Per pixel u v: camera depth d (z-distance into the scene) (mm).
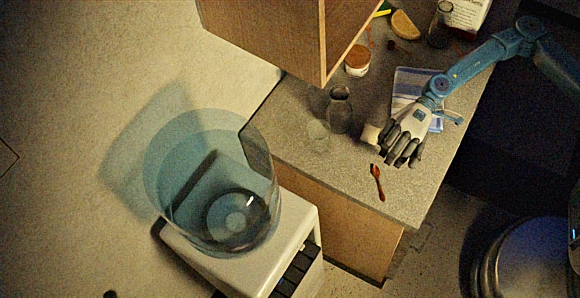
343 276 1989
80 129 839
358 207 1396
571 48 2900
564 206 2208
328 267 2016
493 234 2004
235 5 966
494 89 2693
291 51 973
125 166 1009
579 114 2576
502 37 1630
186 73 1118
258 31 987
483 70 1585
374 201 1350
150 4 916
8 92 655
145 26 925
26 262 775
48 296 859
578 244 1243
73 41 759
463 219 2180
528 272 1743
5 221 704
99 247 999
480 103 2630
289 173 1487
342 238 1723
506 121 2552
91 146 883
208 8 1032
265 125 1510
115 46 863
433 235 2127
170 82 1070
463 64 1537
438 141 1487
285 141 1475
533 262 1771
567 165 2364
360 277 1987
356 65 1591
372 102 1580
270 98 1579
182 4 1012
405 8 1864
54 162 794
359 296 1927
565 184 2290
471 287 1870
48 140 766
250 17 966
